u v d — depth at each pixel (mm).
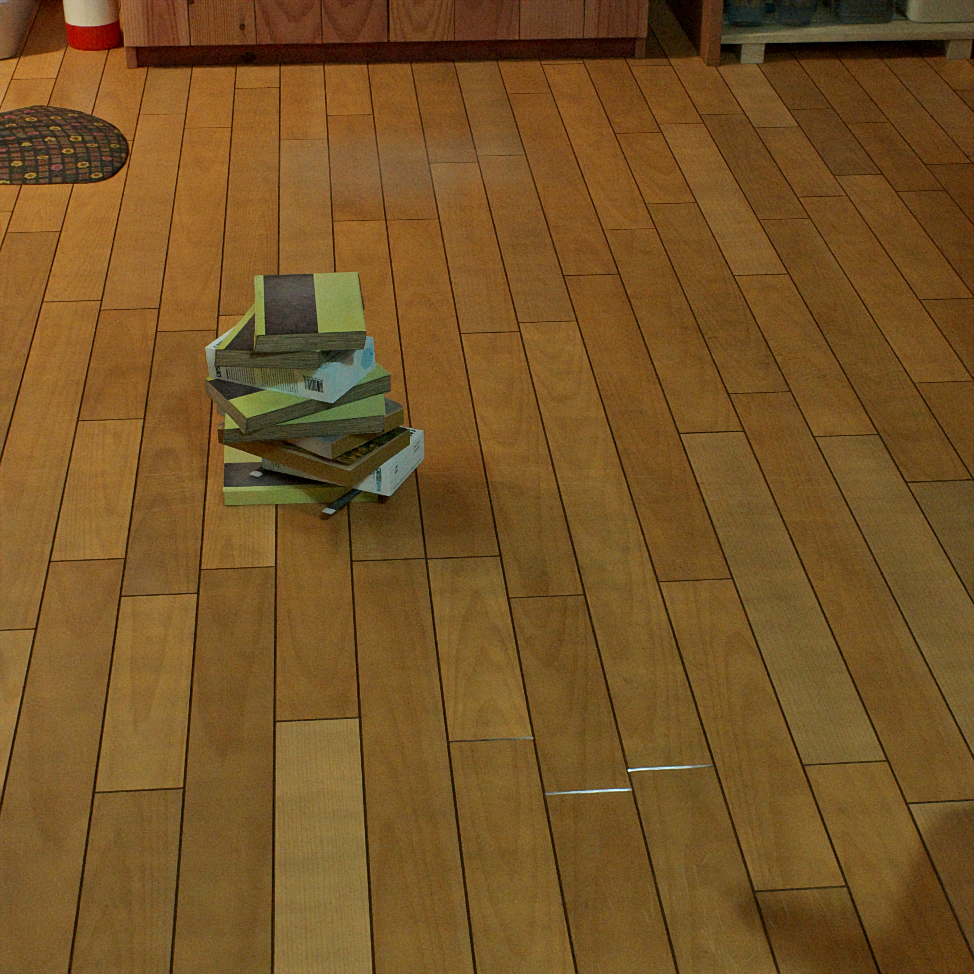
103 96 3163
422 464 2099
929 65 3349
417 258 2591
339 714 1704
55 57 3341
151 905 1489
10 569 1907
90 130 2984
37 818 1578
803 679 1757
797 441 2152
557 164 2906
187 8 3227
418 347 2352
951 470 2097
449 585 1888
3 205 2744
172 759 1646
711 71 3307
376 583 1890
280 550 1942
